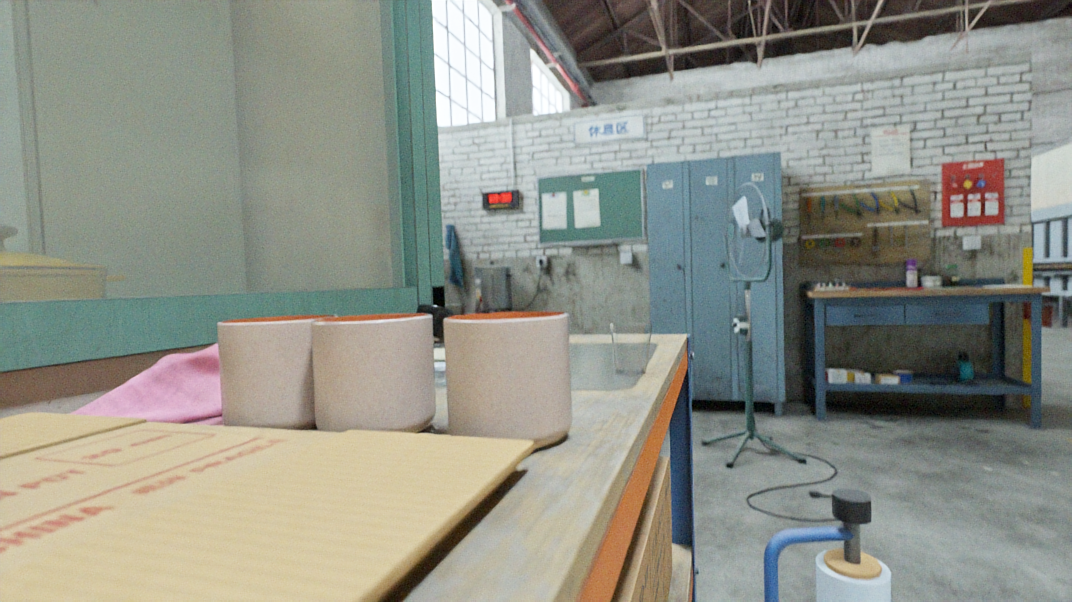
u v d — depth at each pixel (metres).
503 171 4.627
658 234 3.827
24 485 0.248
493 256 4.691
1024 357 3.622
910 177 3.767
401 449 0.276
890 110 3.782
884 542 1.921
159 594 0.150
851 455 2.838
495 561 0.195
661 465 0.829
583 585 0.211
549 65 10.708
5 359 0.447
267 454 0.284
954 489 2.359
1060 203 8.266
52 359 0.478
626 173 4.311
